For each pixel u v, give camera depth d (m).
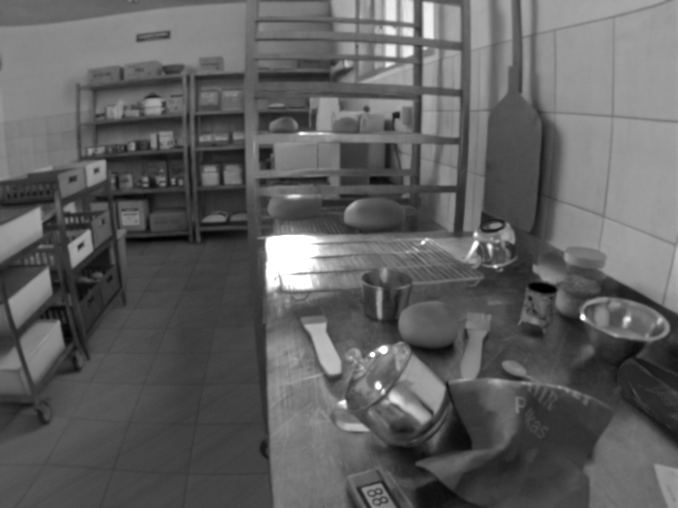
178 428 1.577
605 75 0.694
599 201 0.762
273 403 0.478
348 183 1.779
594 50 0.710
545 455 0.360
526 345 0.602
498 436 0.351
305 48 4.222
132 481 1.249
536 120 0.890
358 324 0.679
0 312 1.284
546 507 0.303
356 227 1.342
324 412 0.465
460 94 1.191
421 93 1.179
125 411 1.634
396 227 1.330
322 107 2.121
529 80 0.967
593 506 0.299
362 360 0.405
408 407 0.368
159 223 4.090
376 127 2.196
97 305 2.200
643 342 0.467
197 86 4.146
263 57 1.457
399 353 0.394
